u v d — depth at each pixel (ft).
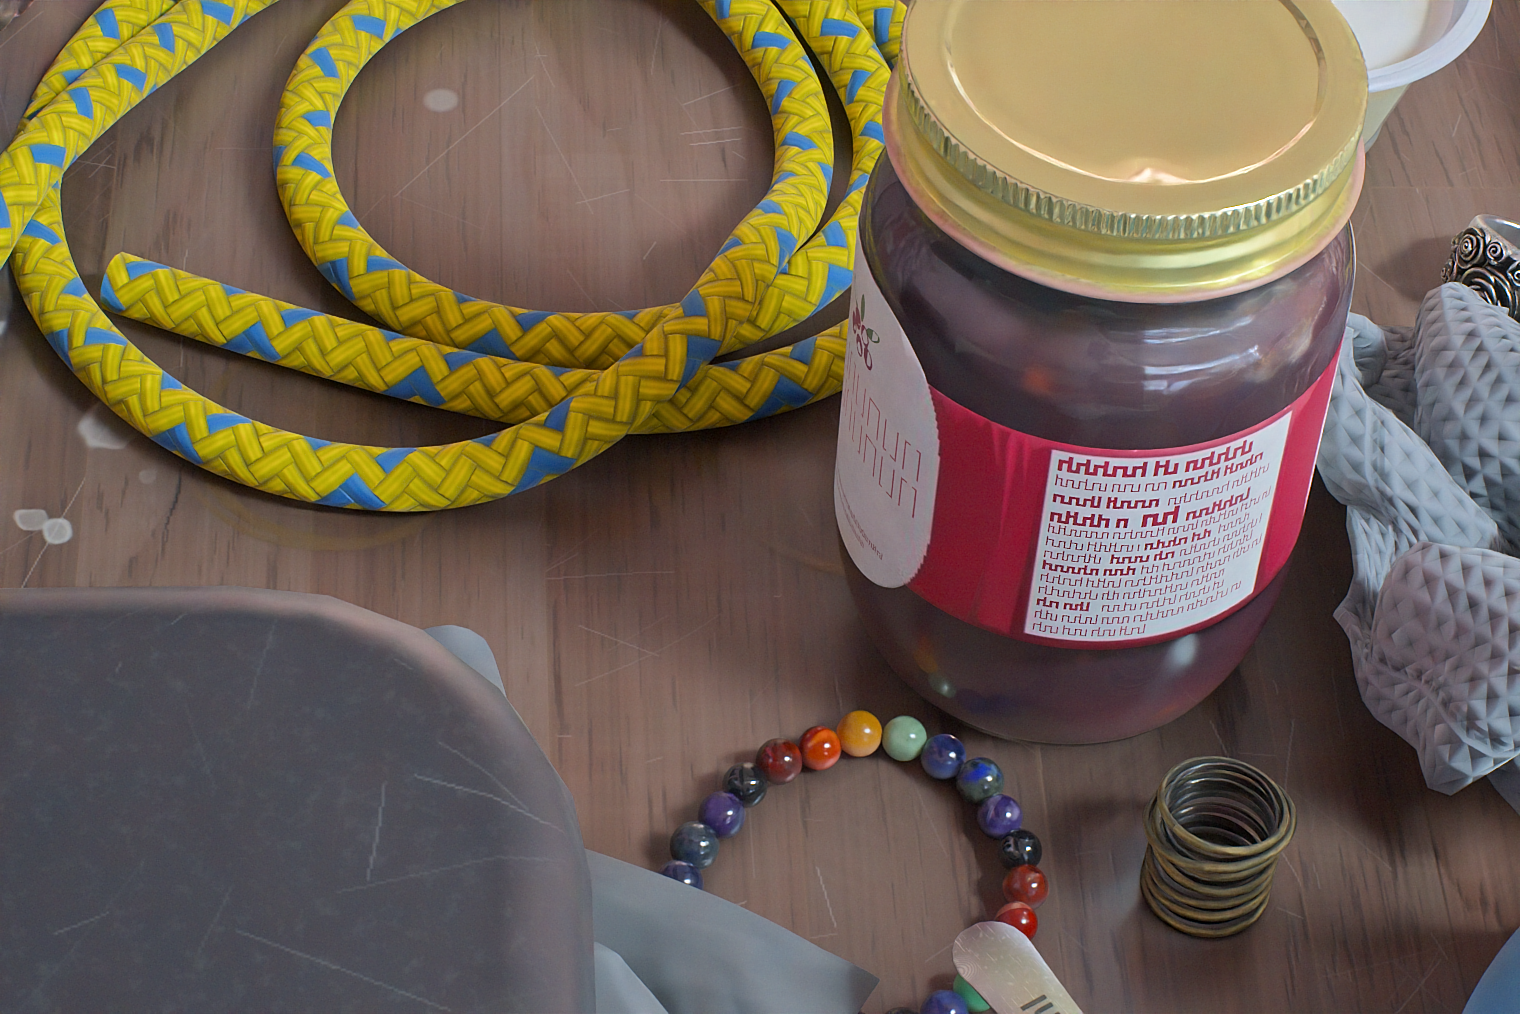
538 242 2.302
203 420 2.129
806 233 2.251
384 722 0.647
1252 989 1.935
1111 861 1.989
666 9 2.464
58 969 0.607
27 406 2.185
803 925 1.951
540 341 2.192
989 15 1.815
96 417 2.182
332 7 2.451
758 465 2.179
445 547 2.124
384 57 2.418
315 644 0.659
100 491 2.141
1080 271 1.751
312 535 2.122
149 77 2.333
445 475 2.111
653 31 2.448
